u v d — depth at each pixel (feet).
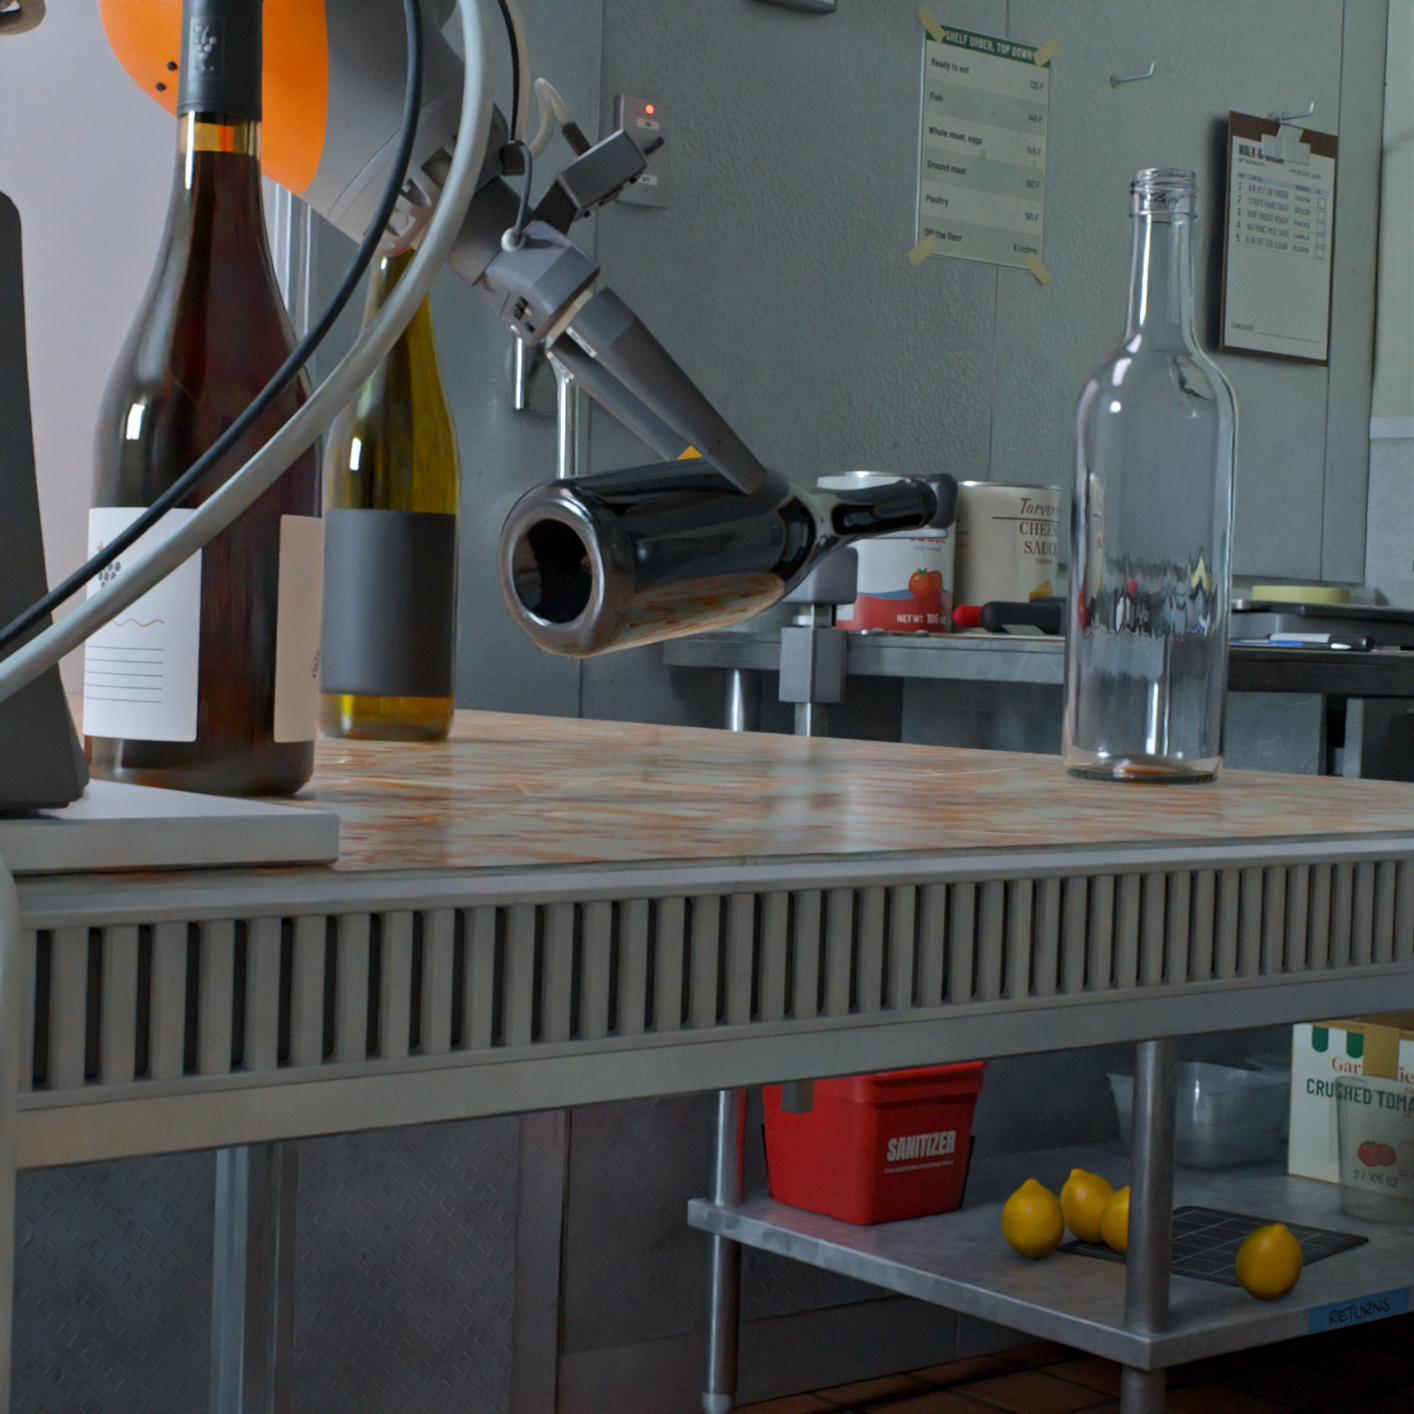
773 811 3.089
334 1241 8.628
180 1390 8.291
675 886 2.268
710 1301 9.394
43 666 1.853
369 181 4.163
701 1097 9.723
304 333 6.952
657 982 2.271
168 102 4.228
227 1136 2.141
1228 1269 8.634
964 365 10.435
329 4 4.089
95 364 6.662
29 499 2.016
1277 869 2.831
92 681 2.999
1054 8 10.674
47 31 6.538
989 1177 10.025
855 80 10.004
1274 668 7.831
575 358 4.497
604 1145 9.445
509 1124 9.056
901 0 10.137
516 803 3.070
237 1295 6.861
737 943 2.322
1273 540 11.698
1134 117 11.004
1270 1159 10.578
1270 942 2.831
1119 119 10.946
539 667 9.062
